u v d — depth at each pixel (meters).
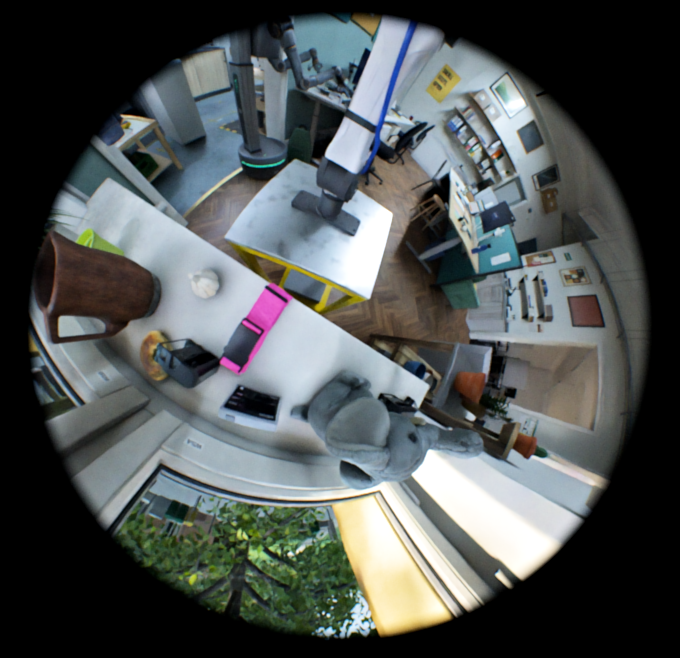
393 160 1.495
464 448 0.091
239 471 0.122
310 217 0.258
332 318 1.140
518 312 1.511
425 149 1.463
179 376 0.110
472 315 2.210
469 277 1.092
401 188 1.518
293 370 0.251
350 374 0.251
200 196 0.583
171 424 0.101
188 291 0.164
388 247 1.368
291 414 0.231
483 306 2.022
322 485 0.173
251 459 0.158
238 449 0.160
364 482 0.115
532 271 1.293
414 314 1.547
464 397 0.515
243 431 0.206
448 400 0.483
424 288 1.633
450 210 0.761
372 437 0.125
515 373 2.136
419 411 0.496
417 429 0.136
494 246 0.853
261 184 0.802
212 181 0.596
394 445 0.115
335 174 0.142
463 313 2.278
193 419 0.154
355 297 0.349
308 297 0.826
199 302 0.175
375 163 1.316
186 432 0.113
